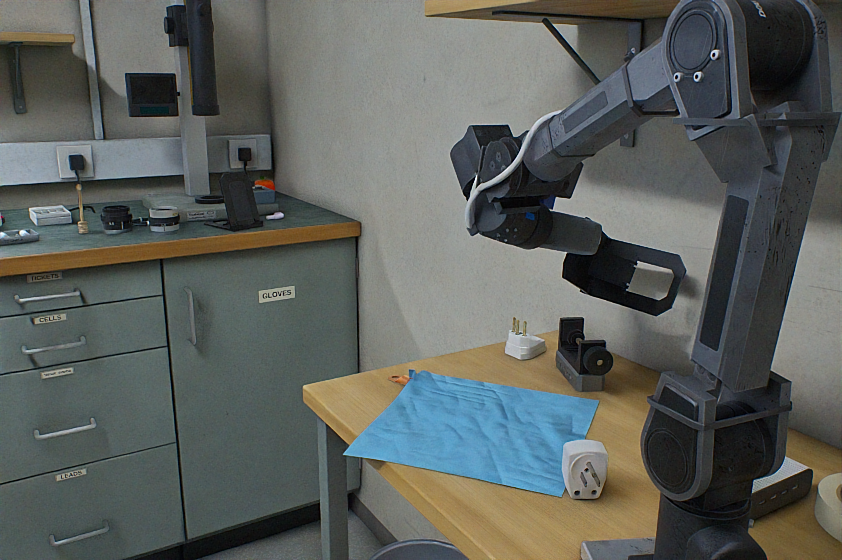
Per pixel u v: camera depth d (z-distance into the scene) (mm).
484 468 777
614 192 1074
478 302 1415
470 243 1412
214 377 1724
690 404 497
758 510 687
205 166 2008
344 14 1740
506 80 1253
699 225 954
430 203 1519
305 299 1800
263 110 2243
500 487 744
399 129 1588
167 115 1864
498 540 658
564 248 823
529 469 775
